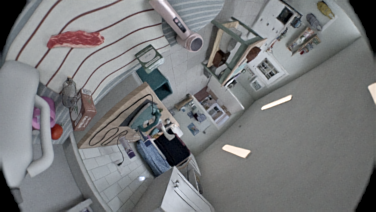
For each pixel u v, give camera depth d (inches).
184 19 9.95
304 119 36.34
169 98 122.99
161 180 28.06
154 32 9.40
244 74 167.31
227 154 88.59
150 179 33.63
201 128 168.25
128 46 8.78
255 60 126.29
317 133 22.34
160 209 12.38
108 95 17.34
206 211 23.80
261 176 36.07
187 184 33.37
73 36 3.35
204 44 70.46
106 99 17.11
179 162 62.79
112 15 4.69
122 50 8.64
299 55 61.25
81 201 6.97
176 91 119.23
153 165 38.79
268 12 50.28
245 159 60.19
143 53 10.26
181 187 26.40
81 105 7.16
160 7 5.88
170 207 14.30
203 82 159.89
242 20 62.65
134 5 5.15
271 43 73.00
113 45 7.33
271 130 62.16
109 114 16.36
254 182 36.21
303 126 34.12
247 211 23.86
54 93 4.77
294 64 73.73
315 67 49.39
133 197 19.27
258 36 47.69
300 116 41.39
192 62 85.07
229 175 57.15
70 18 2.22
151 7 6.28
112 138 24.08
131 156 26.93
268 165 38.42
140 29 7.92
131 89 17.76
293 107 55.03
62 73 4.61
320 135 20.10
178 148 65.63
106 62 8.28
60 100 5.88
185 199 21.66
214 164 88.61
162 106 32.31
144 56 10.18
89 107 7.81
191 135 165.34
